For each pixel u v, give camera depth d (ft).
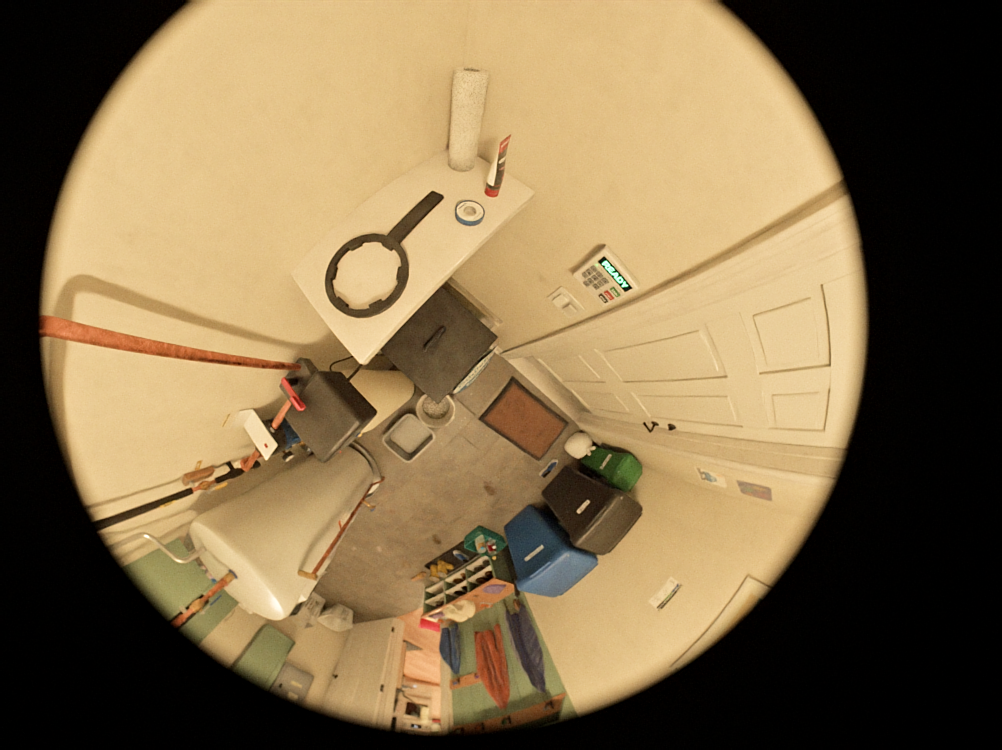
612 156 0.777
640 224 0.962
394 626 2.612
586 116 0.682
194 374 0.721
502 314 3.945
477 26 0.452
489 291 3.602
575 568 2.145
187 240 0.412
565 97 0.657
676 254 0.853
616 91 0.443
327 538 1.935
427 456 5.366
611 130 0.650
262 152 0.500
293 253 1.119
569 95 0.631
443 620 2.352
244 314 0.998
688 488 2.003
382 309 1.131
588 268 1.558
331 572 3.700
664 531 1.703
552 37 0.363
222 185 0.436
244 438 1.605
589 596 1.547
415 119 1.014
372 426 2.393
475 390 5.845
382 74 0.579
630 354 2.370
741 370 0.806
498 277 3.027
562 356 4.205
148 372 0.355
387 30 0.348
